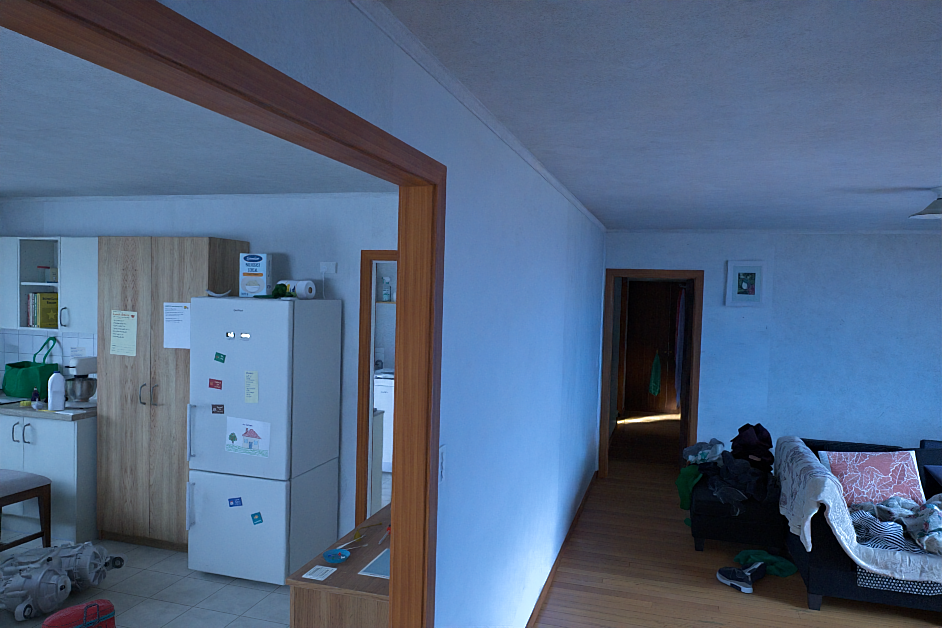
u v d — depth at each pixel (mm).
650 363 10393
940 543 3705
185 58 930
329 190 4419
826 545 3892
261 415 3969
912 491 4485
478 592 2583
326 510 4423
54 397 4594
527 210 3150
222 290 4478
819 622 3794
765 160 3053
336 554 2480
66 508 4570
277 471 3951
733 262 6212
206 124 2669
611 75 1927
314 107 1258
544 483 3893
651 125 2482
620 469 6981
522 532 3342
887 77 1876
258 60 1084
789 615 3867
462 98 2117
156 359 4474
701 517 4766
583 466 5695
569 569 4421
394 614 2009
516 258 2971
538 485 3711
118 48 855
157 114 2532
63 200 5210
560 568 4433
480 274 2430
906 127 2406
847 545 3818
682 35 1616
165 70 939
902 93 2015
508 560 3064
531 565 3609
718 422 6326
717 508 4726
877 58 1731
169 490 4480
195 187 4460
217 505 4079
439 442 2068
